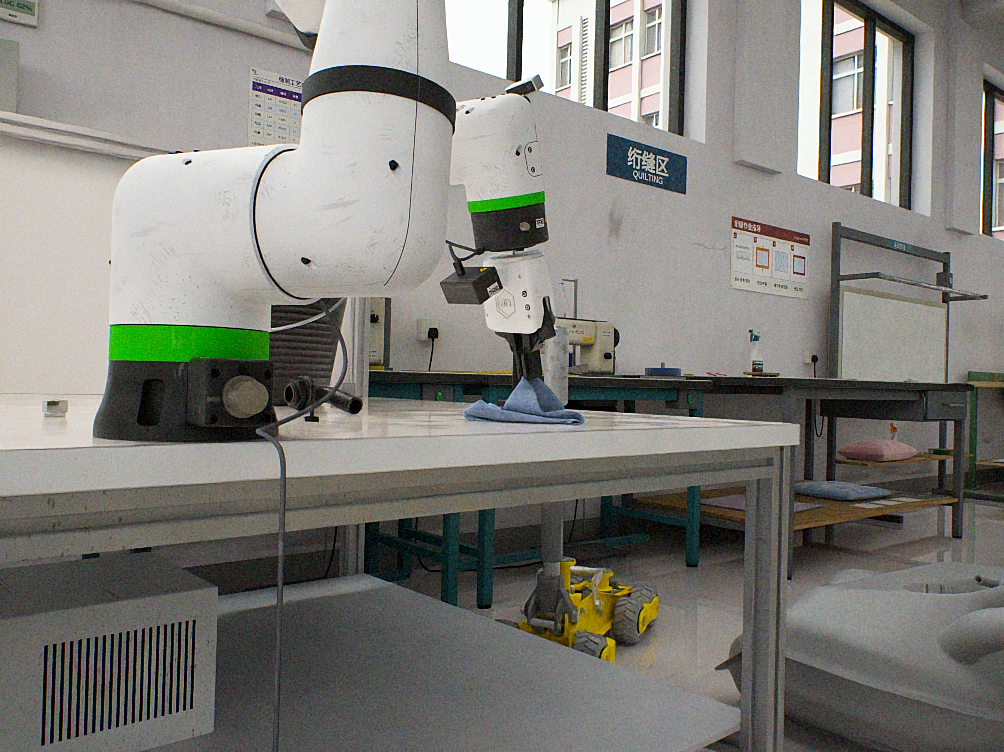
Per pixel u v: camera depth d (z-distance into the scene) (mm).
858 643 1566
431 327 3255
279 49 2887
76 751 1086
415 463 803
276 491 718
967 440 6593
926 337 5814
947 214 6279
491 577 2748
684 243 4312
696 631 2548
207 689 1201
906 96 6243
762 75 4641
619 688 1423
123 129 2566
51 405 967
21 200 1714
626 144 4017
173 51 2659
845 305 5101
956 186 6276
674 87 4519
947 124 6297
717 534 4202
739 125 4543
